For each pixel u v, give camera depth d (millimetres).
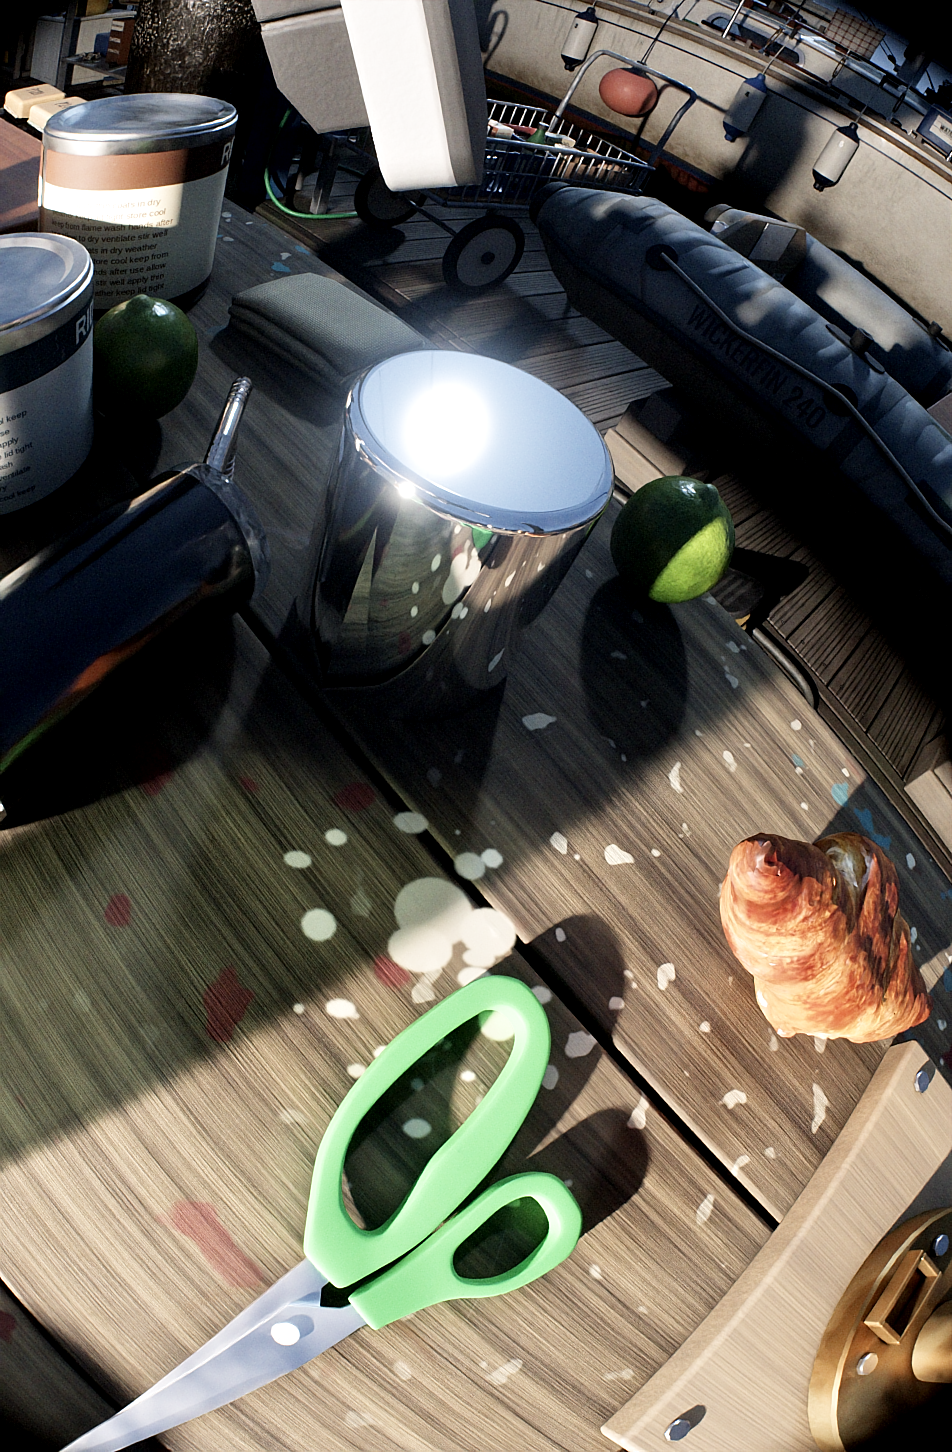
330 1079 204
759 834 195
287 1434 139
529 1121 213
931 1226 187
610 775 287
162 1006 200
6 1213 152
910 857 317
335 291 372
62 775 225
